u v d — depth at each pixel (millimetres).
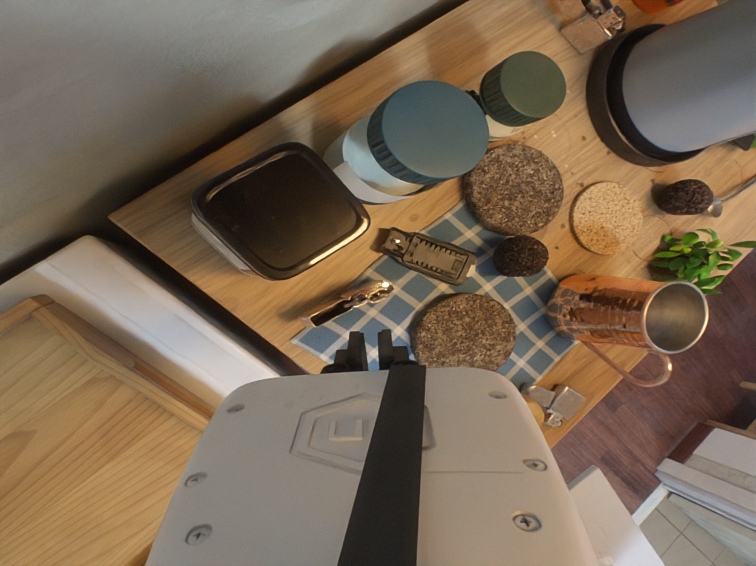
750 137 504
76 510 343
